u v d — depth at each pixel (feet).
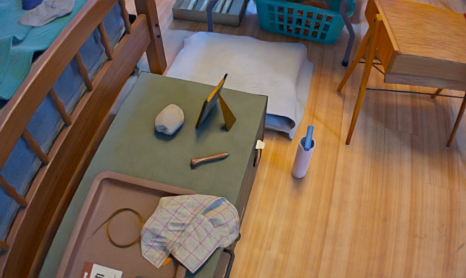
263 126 3.759
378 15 3.374
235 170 3.042
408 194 4.096
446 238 3.712
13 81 2.917
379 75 5.260
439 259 3.565
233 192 2.925
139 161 3.098
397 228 3.848
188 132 3.271
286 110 4.296
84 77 3.431
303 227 3.910
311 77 5.214
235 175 3.015
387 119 4.768
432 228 3.810
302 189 4.182
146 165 3.074
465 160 4.345
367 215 3.964
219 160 3.100
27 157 2.964
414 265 3.563
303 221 3.951
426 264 3.551
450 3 6.742
